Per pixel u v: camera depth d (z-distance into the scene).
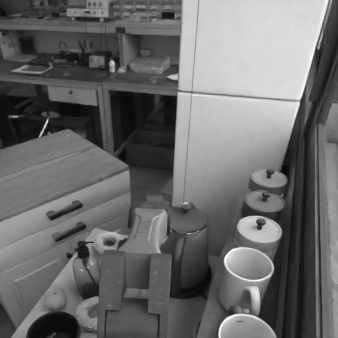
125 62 2.916
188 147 0.968
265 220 0.605
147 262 0.451
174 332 0.848
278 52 0.747
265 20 0.721
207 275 0.957
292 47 0.732
